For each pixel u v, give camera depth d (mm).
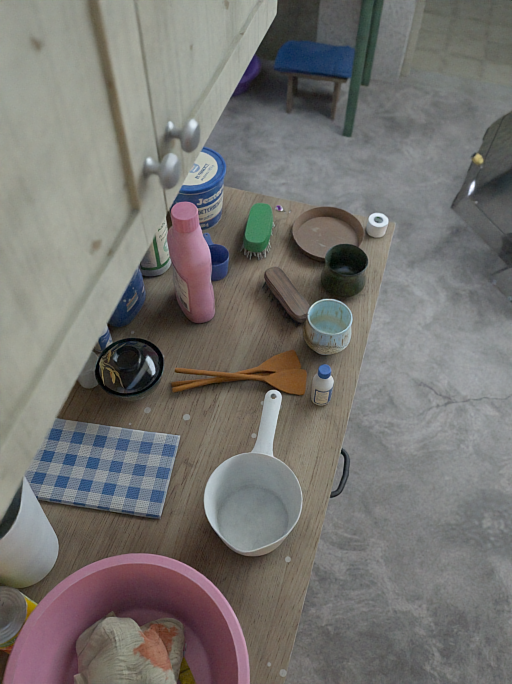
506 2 3484
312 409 1125
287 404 1131
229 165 2653
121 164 561
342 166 2656
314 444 1086
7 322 443
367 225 1368
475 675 1552
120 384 1054
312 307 1146
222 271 1274
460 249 2386
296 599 939
